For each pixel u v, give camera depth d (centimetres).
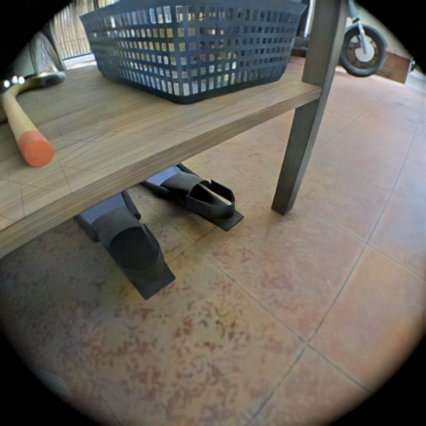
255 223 54.6
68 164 16.8
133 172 17.0
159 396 29.1
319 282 42.8
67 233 52.0
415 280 41.7
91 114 25.0
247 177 68.8
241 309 39.2
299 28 198.5
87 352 33.1
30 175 15.8
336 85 159.9
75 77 42.8
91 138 20.1
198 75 24.2
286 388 29.7
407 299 38.8
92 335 35.2
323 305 39.3
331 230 52.8
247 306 39.6
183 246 49.5
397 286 41.1
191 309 39.2
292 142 43.7
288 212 57.4
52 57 77.8
